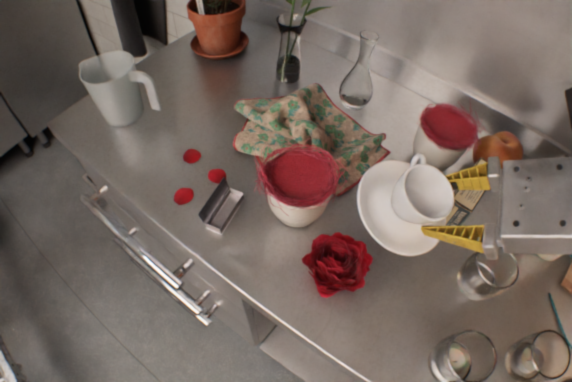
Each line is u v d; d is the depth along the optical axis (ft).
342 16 2.277
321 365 3.730
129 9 3.152
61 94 5.142
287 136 1.938
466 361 1.320
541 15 1.471
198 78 2.292
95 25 4.708
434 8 1.840
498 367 1.351
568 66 1.547
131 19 3.241
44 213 4.914
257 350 4.064
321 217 1.747
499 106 2.007
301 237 1.683
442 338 1.430
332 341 1.418
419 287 1.563
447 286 1.567
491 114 2.044
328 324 1.458
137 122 2.051
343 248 1.474
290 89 2.259
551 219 0.916
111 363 3.830
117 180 1.812
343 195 1.824
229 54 2.357
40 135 5.392
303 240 1.674
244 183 1.837
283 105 1.908
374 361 1.374
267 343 3.846
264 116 1.899
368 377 1.336
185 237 1.652
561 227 0.886
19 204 4.971
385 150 1.990
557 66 1.592
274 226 1.708
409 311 1.498
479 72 1.944
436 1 1.801
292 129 1.836
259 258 1.614
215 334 4.143
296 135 1.788
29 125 4.926
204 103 2.156
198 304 2.533
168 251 2.458
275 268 1.591
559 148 1.862
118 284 4.405
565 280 1.573
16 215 4.858
